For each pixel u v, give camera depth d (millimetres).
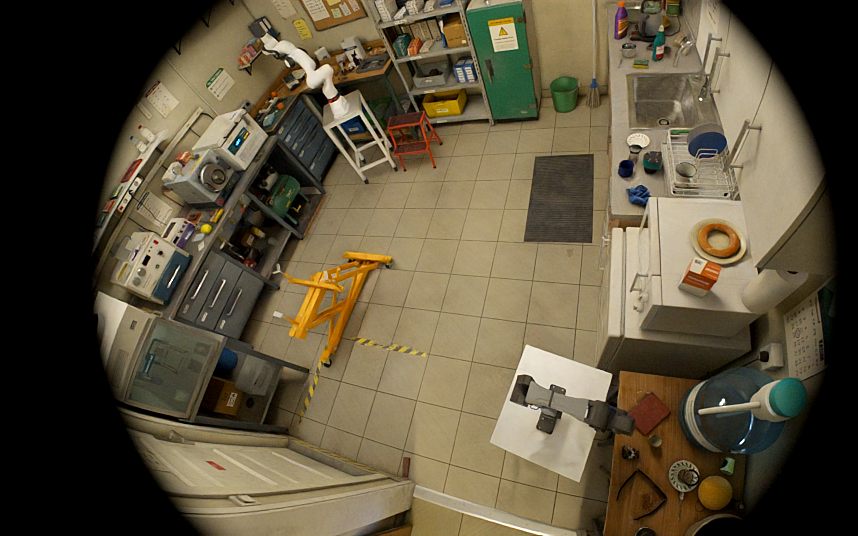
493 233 2713
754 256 670
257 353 2119
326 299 2883
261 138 2819
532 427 1333
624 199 1495
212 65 2718
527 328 2261
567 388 1367
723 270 1025
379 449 2149
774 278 784
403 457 2057
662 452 1133
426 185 3201
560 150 2935
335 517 1263
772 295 822
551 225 2588
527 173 2914
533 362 1456
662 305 1038
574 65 2943
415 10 2458
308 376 2567
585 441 1254
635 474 1126
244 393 2302
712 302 991
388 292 2730
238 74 3002
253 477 1387
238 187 2636
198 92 2650
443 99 3548
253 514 888
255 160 2751
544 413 1238
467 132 3406
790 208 526
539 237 2567
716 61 790
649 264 1148
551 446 1280
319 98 3960
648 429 1173
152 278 2069
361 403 2339
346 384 2443
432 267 2724
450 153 3323
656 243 1139
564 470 1226
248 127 2678
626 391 1270
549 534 1666
